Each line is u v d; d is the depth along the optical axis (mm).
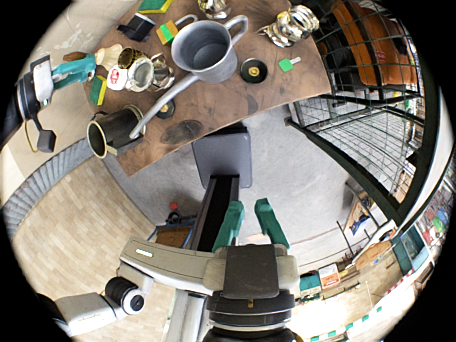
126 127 219
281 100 220
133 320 627
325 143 449
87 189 1035
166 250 248
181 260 227
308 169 1129
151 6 88
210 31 114
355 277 1937
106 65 159
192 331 164
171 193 1480
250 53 178
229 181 908
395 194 1048
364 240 2006
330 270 2536
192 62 188
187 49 142
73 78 66
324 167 1094
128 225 1490
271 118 942
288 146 1042
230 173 950
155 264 214
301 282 2746
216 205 720
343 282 2121
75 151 627
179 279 190
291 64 175
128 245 250
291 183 1233
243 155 866
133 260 215
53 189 534
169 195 1503
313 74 178
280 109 894
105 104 240
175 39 103
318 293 2235
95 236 931
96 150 193
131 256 223
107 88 215
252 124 986
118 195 1503
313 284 2466
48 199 436
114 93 225
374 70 129
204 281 72
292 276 64
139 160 329
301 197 1316
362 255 723
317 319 1533
